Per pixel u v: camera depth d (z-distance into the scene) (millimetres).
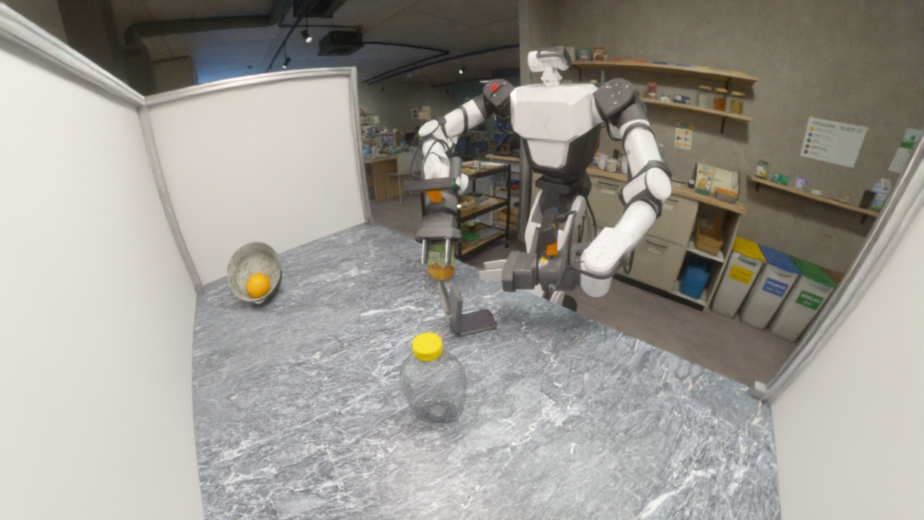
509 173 2413
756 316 1326
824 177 934
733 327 1423
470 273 875
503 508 284
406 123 10084
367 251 1039
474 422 426
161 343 360
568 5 1843
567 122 679
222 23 1667
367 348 591
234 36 2243
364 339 617
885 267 140
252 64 3550
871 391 118
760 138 1227
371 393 480
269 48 3102
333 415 427
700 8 1127
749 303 1371
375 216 3790
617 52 1789
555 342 590
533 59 672
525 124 775
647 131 557
